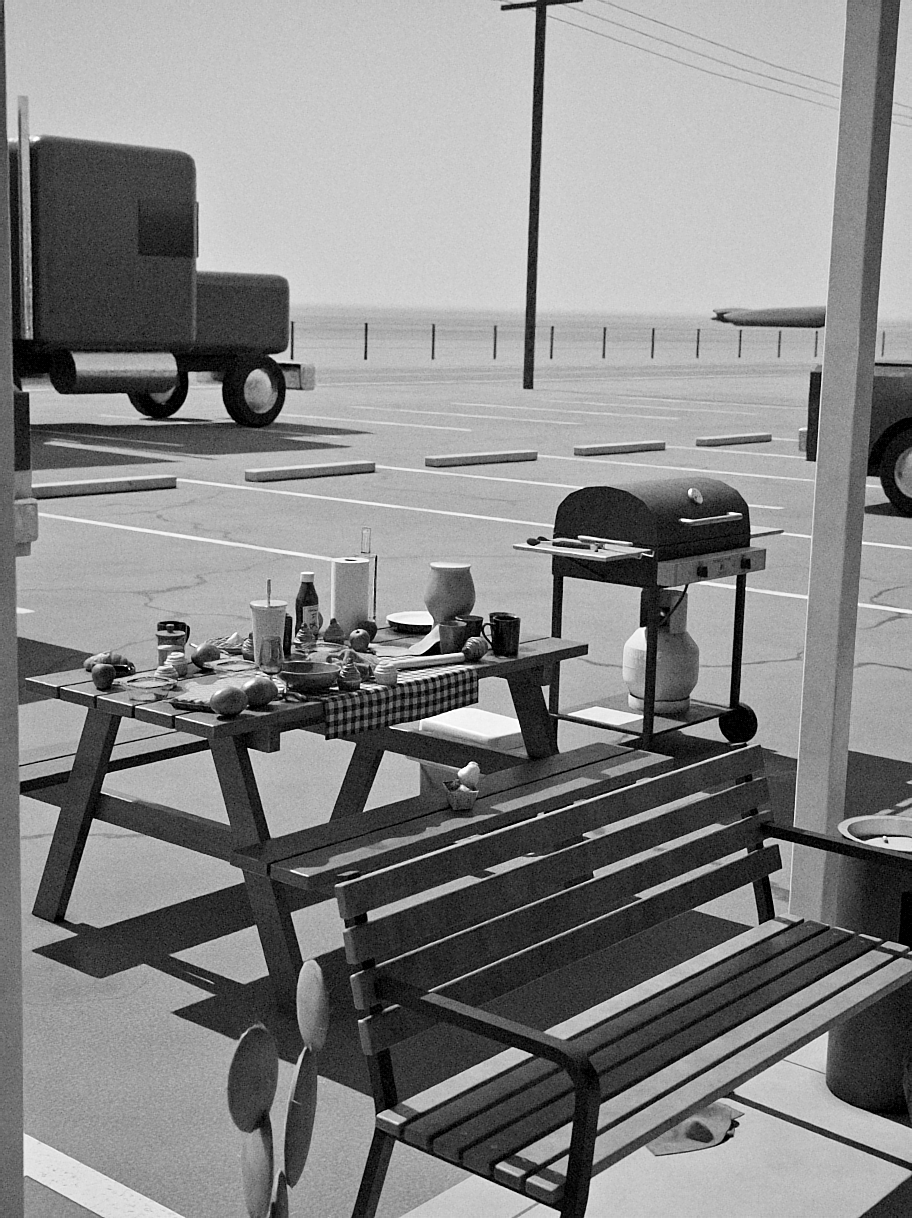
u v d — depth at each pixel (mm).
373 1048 2726
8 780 2283
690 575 6346
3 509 2222
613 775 4782
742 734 6920
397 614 5380
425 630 5241
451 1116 2733
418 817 4352
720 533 6620
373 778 5582
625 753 5050
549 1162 2607
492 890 2989
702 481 6780
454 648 4878
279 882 4179
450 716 5818
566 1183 2534
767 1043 3042
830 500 4041
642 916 3305
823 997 3259
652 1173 3452
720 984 3315
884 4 3834
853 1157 3544
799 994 3267
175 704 4177
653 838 3366
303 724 5369
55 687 4389
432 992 2846
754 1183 3425
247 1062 2250
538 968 3053
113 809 4583
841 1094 3797
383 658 4841
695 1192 3383
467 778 4419
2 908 2303
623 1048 3004
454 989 2884
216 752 4234
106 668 4355
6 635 2250
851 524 4041
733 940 3540
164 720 4127
